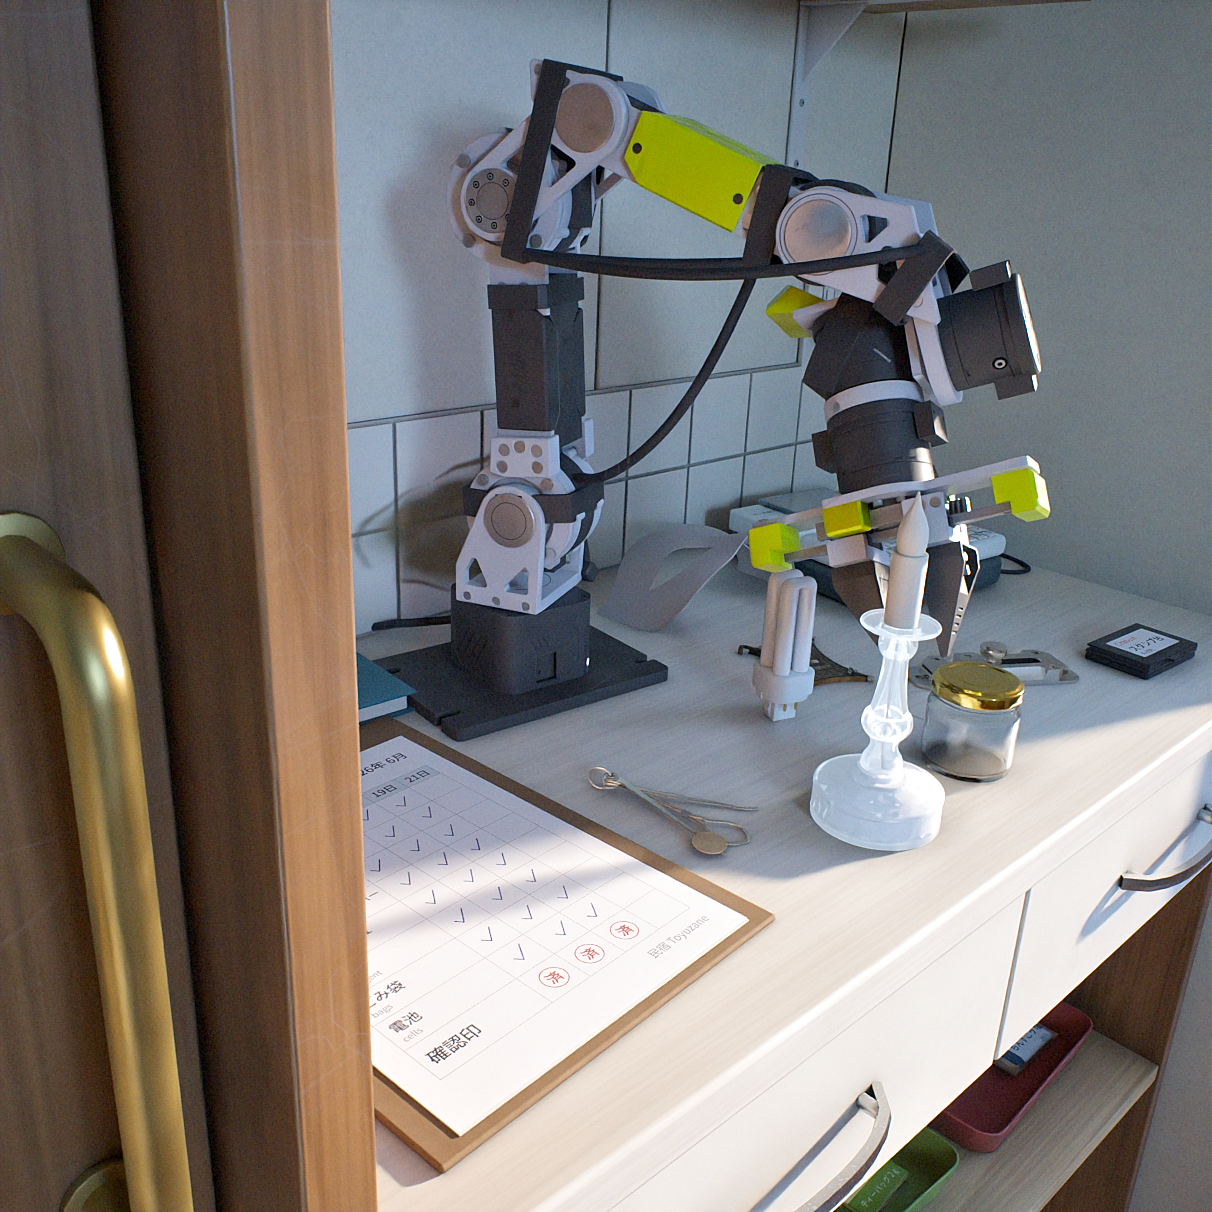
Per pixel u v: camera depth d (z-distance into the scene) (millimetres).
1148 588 1107
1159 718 830
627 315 1015
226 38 182
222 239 195
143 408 234
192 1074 289
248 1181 291
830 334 673
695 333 1081
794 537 704
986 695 710
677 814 682
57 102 207
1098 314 1086
